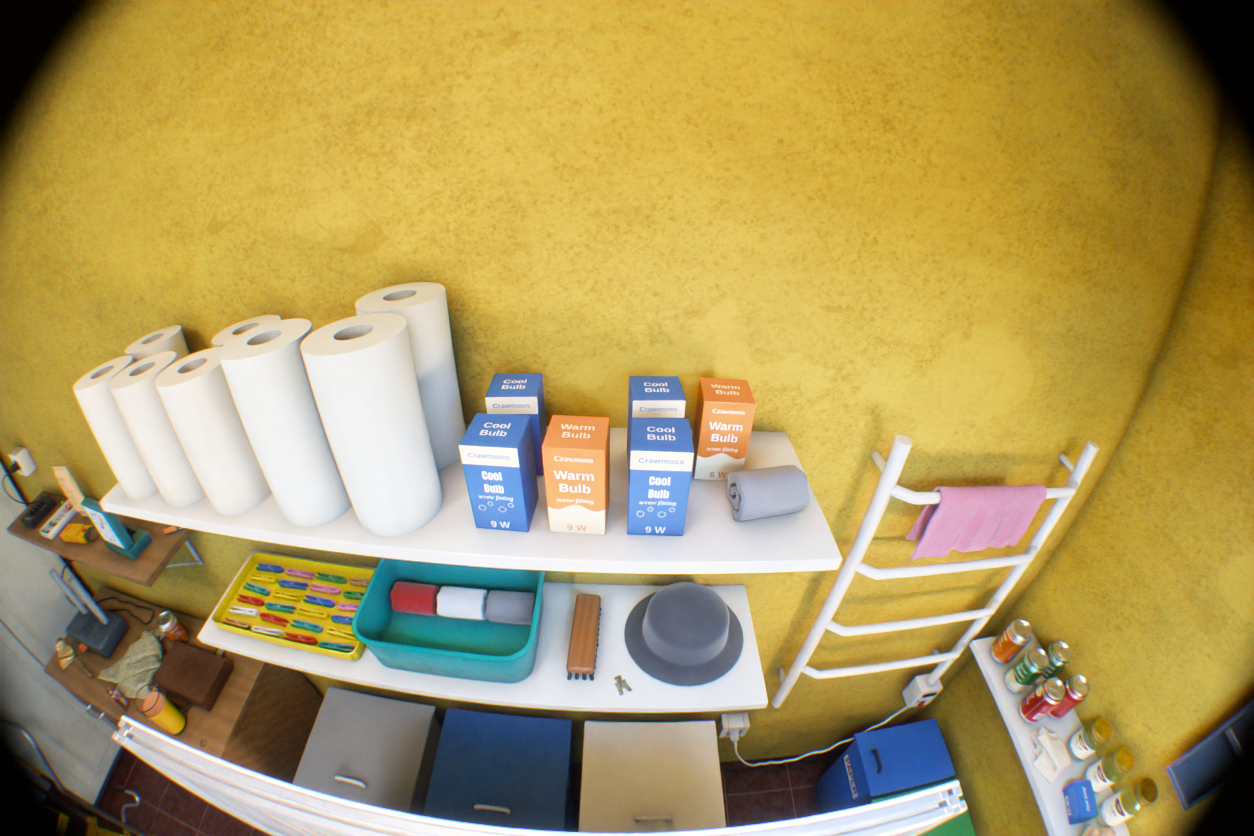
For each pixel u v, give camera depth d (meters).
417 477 0.497
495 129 0.488
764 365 0.658
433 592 0.801
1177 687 0.468
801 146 0.495
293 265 0.567
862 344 0.636
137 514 0.495
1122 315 0.574
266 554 0.860
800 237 0.558
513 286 0.598
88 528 0.749
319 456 0.482
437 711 1.297
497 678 0.705
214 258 0.549
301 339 0.428
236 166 0.479
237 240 0.538
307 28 0.391
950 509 0.671
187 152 0.454
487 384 0.677
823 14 0.401
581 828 0.941
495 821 0.938
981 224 0.526
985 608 0.927
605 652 0.782
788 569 0.506
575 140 0.499
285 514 0.502
